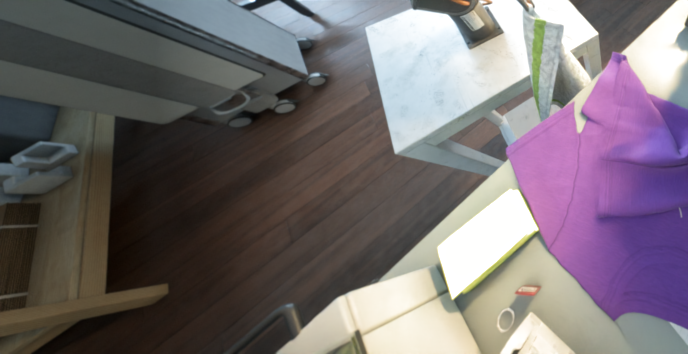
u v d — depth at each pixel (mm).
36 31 731
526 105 1044
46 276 811
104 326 883
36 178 914
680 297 303
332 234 1040
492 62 491
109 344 859
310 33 1642
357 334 194
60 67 784
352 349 198
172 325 887
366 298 219
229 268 975
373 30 533
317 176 1163
